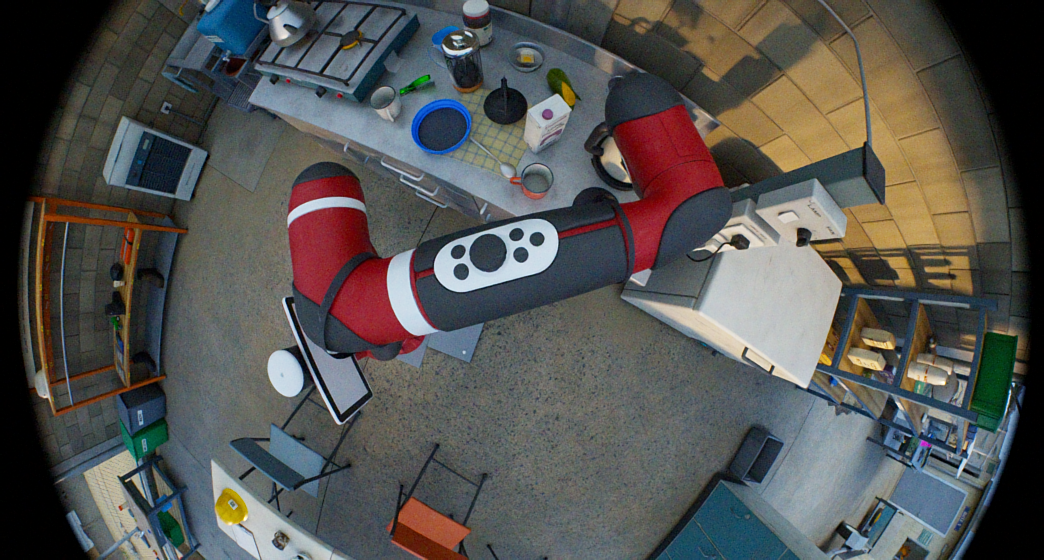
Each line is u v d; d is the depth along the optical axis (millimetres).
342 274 282
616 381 1826
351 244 305
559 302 1783
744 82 711
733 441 1908
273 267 1685
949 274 446
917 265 627
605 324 1802
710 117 773
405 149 829
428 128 823
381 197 1700
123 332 1077
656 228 239
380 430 1781
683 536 1765
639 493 1891
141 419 1264
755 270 941
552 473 1847
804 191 372
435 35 769
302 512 1795
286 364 411
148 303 1494
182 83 851
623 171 770
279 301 1701
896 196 537
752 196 567
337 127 811
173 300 1631
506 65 825
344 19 695
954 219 307
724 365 1860
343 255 294
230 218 1639
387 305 272
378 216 1706
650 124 257
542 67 830
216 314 1673
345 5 662
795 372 979
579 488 1864
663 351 1830
